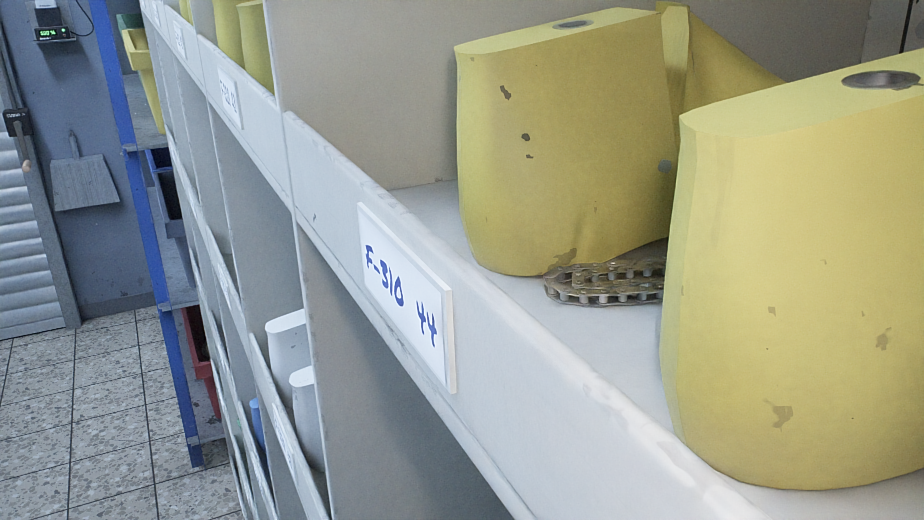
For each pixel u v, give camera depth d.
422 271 0.241
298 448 0.686
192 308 2.939
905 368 0.194
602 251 0.340
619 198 0.335
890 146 0.185
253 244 0.852
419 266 0.243
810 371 0.192
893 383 0.194
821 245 0.185
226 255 1.248
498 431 0.213
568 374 0.168
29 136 3.134
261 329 0.893
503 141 0.317
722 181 0.184
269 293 0.881
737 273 0.187
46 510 2.375
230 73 0.583
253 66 0.584
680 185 0.200
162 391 2.969
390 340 0.302
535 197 0.323
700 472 0.134
